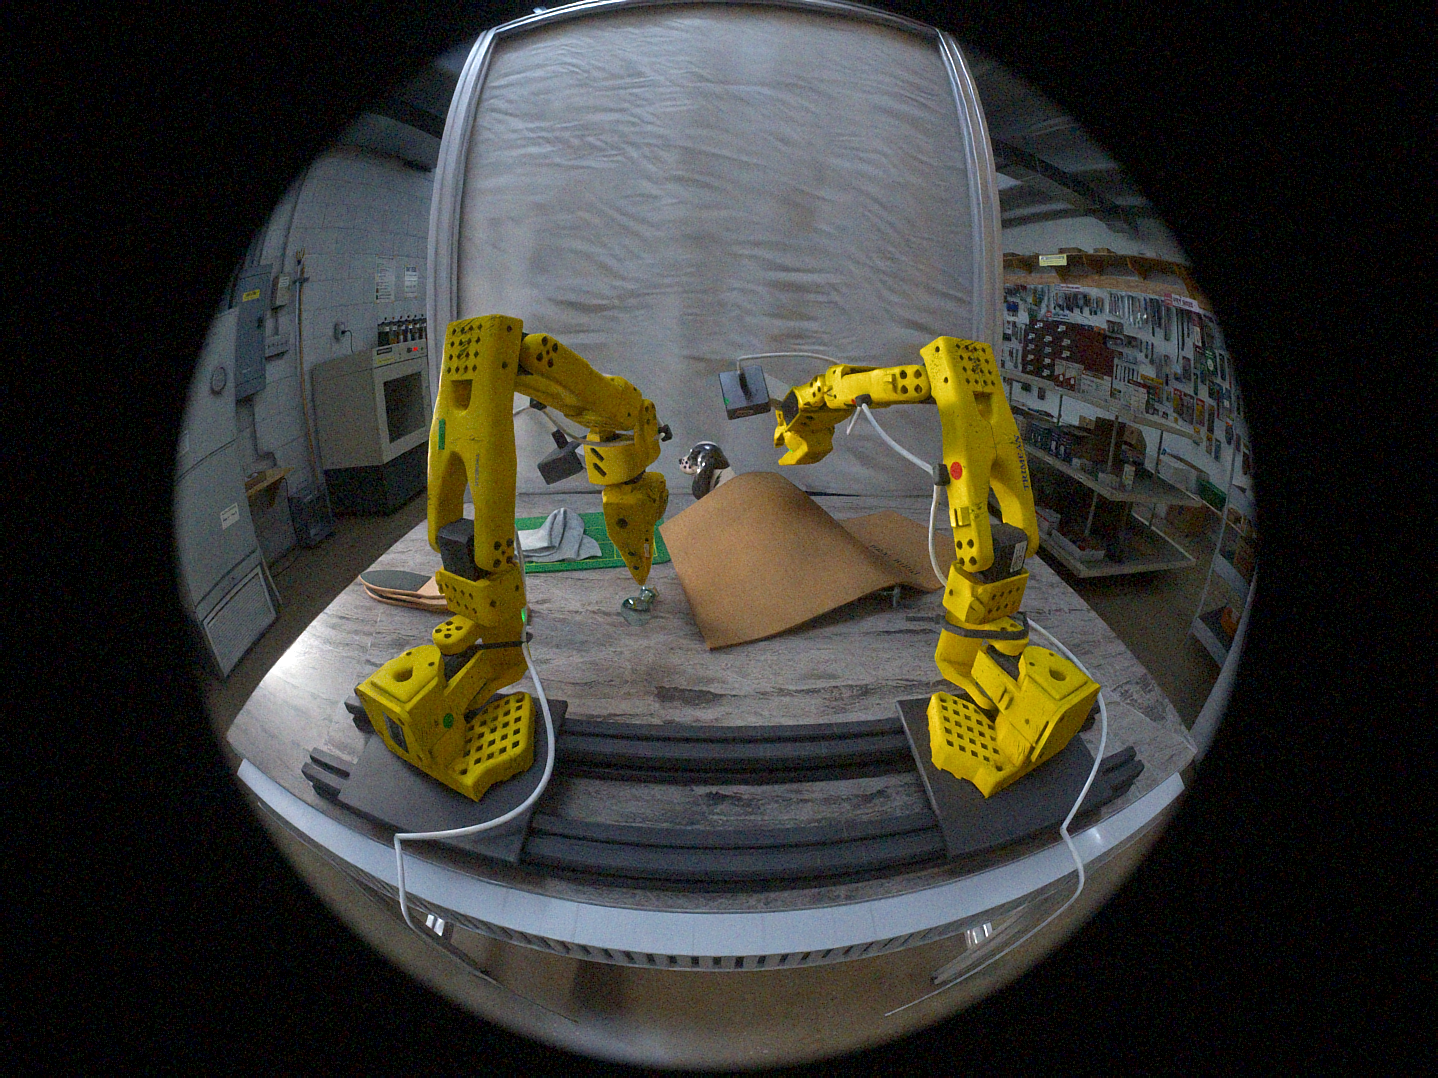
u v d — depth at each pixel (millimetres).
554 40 479
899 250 661
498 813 226
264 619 1400
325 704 316
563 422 783
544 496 809
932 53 471
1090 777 198
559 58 504
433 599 471
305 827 189
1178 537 2374
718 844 227
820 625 475
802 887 219
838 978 575
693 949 186
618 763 291
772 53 516
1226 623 1105
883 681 394
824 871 211
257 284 1347
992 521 722
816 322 727
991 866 210
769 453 799
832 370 400
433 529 270
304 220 1619
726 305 717
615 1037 427
